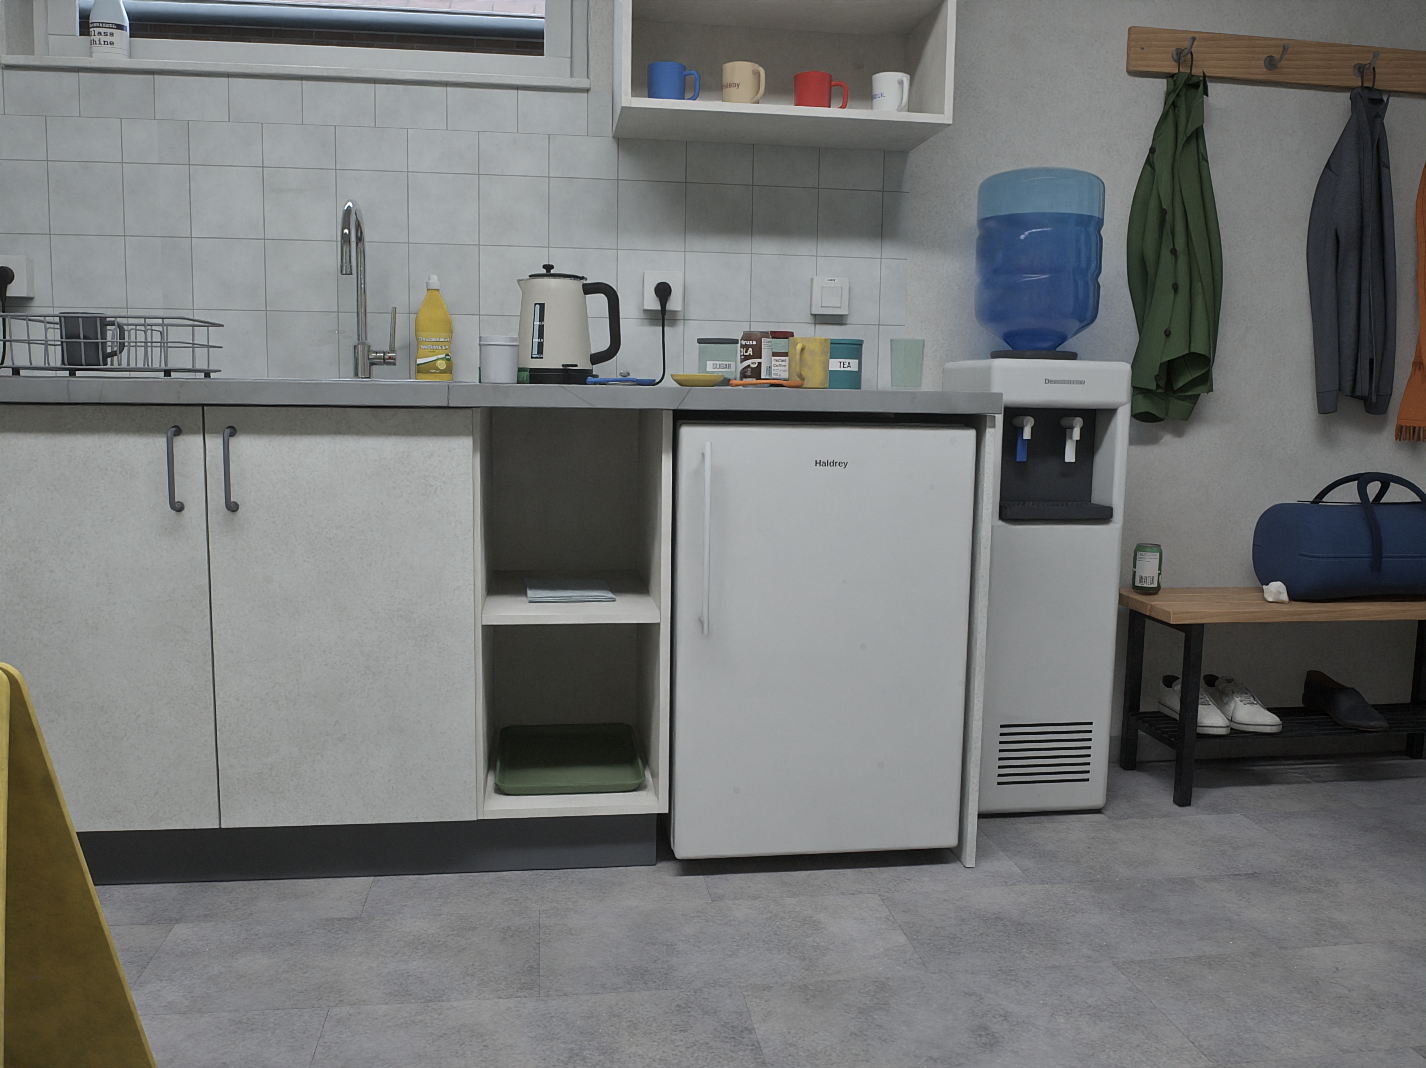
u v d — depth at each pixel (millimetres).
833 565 2157
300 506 2023
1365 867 2290
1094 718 2532
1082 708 2525
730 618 2141
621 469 2656
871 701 2201
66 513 1968
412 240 2539
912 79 2584
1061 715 2520
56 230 2431
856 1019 1713
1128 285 2796
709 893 2142
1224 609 2569
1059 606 2487
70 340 2057
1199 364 2744
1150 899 2137
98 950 1359
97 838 2102
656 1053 1616
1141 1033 1681
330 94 2477
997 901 2123
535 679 2688
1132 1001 1771
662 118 2385
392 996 1753
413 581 2068
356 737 2087
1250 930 2013
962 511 2180
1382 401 2868
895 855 2332
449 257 2555
